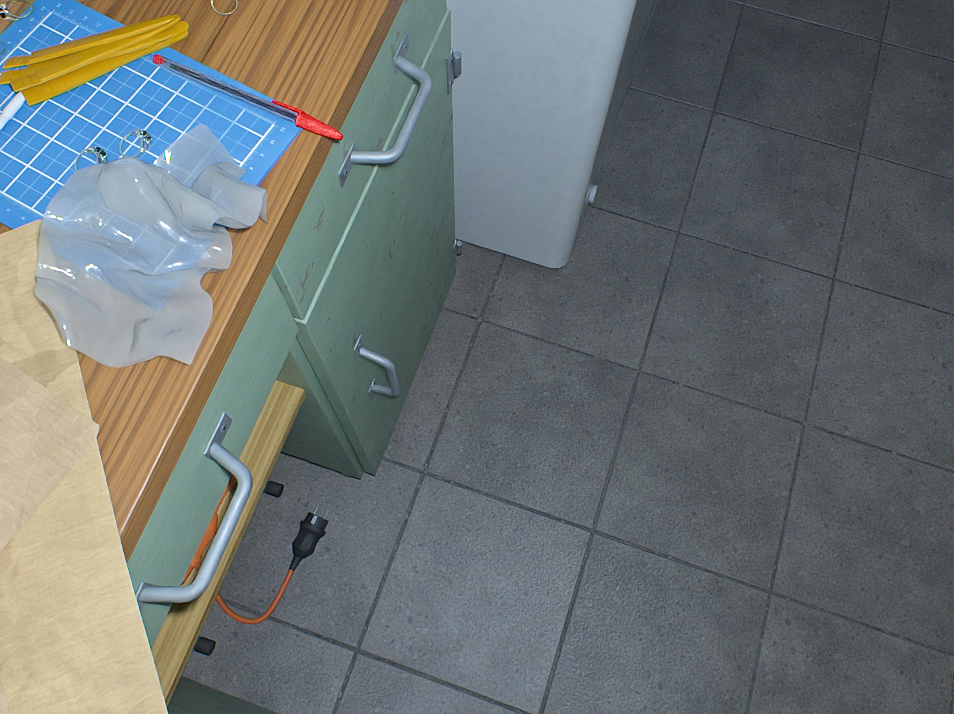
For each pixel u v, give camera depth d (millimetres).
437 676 1241
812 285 1497
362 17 611
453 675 1242
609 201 1556
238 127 569
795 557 1315
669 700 1234
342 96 588
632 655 1256
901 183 1581
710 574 1303
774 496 1351
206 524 628
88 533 466
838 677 1249
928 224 1548
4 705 431
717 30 1715
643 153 1597
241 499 571
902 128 1629
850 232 1539
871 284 1499
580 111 1043
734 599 1290
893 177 1586
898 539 1328
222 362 530
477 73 1043
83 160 557
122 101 576
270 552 1305
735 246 1524
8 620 449
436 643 1258
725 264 1510
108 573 460
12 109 564
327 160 633
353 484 1348
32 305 519
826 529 1332
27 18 602
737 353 1444
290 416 853
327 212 671
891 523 1338
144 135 554
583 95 1014
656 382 1422
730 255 1517
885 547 1323
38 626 447
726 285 1494
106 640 452
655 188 1568
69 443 483
